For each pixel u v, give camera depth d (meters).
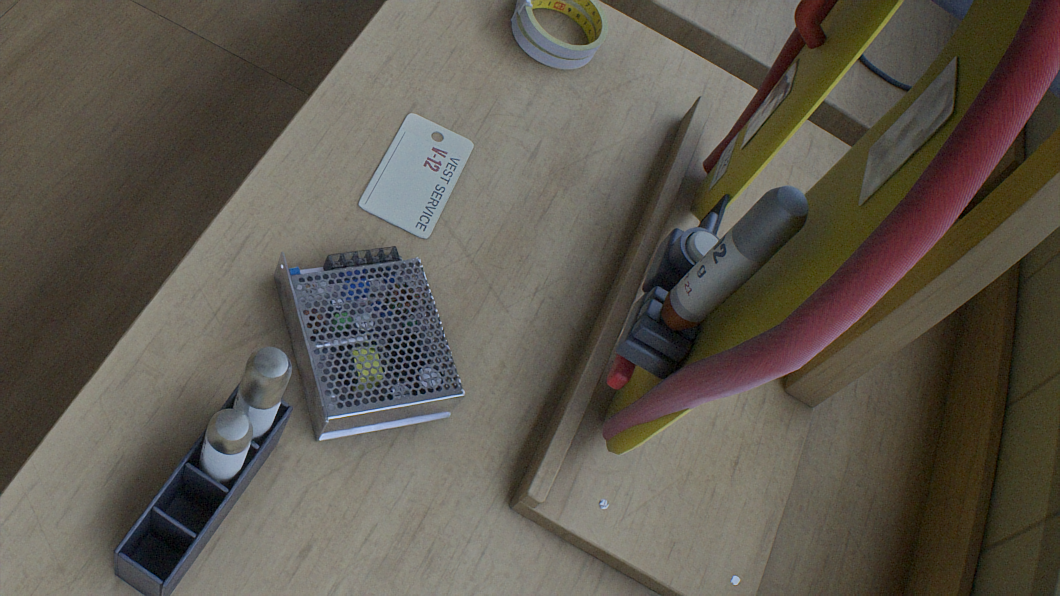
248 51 1.974
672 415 0.531
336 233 0.729
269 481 0.628
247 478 0.584
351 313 0.688
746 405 0.675
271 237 0.721
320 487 0.630
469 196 0.761
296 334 0.660
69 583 0.580
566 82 0.836
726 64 0.913
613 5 0.939
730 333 0.491
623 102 0.833
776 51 0.898
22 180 1.758
